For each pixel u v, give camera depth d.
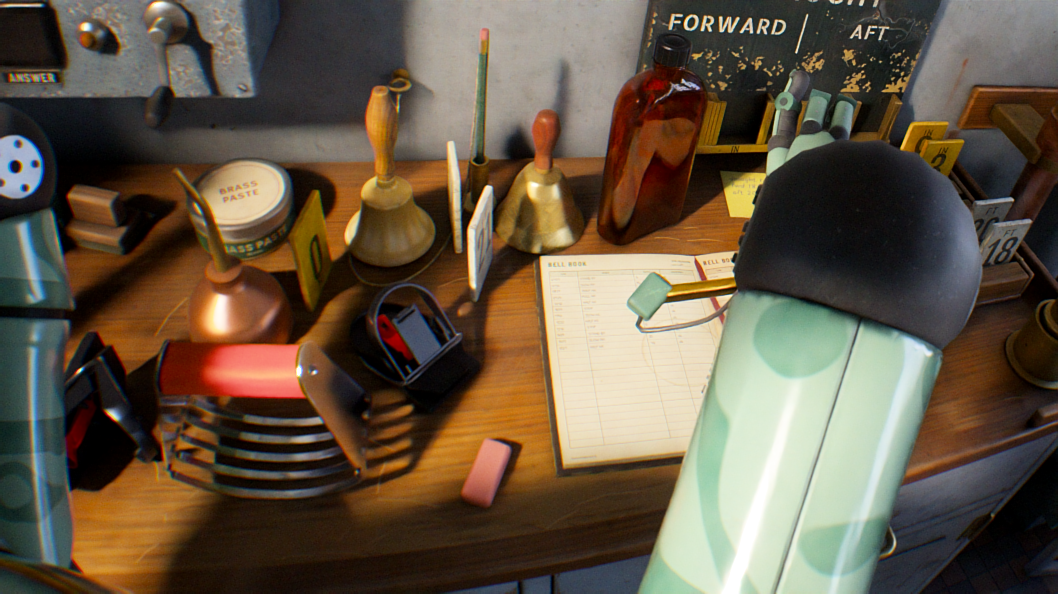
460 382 0.501
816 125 0.461
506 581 0.415
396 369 0.468
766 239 0.192
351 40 0.591
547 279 0.611
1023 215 0.986
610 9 0.694
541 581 0.472
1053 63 1.034
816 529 0.161
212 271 0.423
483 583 0.405
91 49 0.374
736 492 0.164
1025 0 0.932
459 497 0.435
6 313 0.223
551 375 0.540
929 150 0.839
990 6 0.911
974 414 0.641
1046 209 1.271
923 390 0.187
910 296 0.184
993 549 1.443
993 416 0.644
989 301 0.769
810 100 0.487
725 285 0.433
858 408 0.173
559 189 0.643
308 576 0.350
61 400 0.242
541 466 0.477
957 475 0.682
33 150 0.242
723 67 0.774
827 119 0.521
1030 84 1.039
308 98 0.600
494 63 0.671
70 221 0.443
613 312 0.605
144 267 0.465
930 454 0.590
